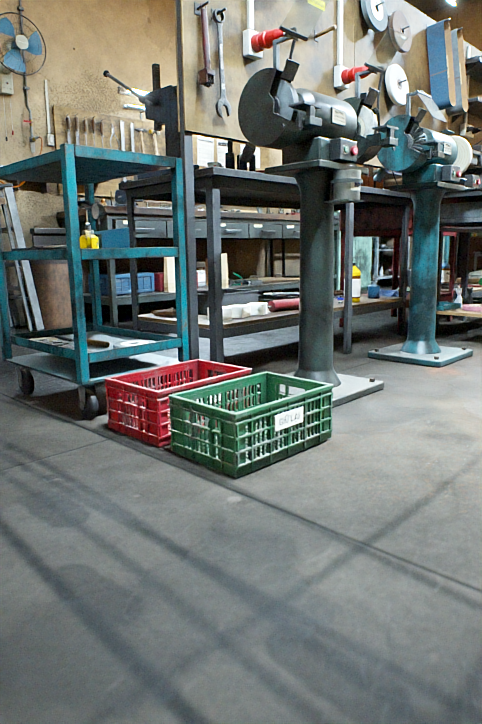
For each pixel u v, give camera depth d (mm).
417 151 2260
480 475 1287
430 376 2288
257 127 1732
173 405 1421
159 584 888
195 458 1395
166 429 1511
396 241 4173
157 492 1232
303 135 1794
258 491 1228
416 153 2263
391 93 2682
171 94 2198
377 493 1206
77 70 4226
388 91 2683
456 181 2456
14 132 3945
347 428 1647
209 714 631
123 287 4161
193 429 1385
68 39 4139
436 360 2453
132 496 1213
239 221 4735
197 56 1866
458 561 935
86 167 1787
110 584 889
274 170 1879
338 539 1017
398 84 2717
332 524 1074
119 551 989
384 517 1097
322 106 1775
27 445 1546
